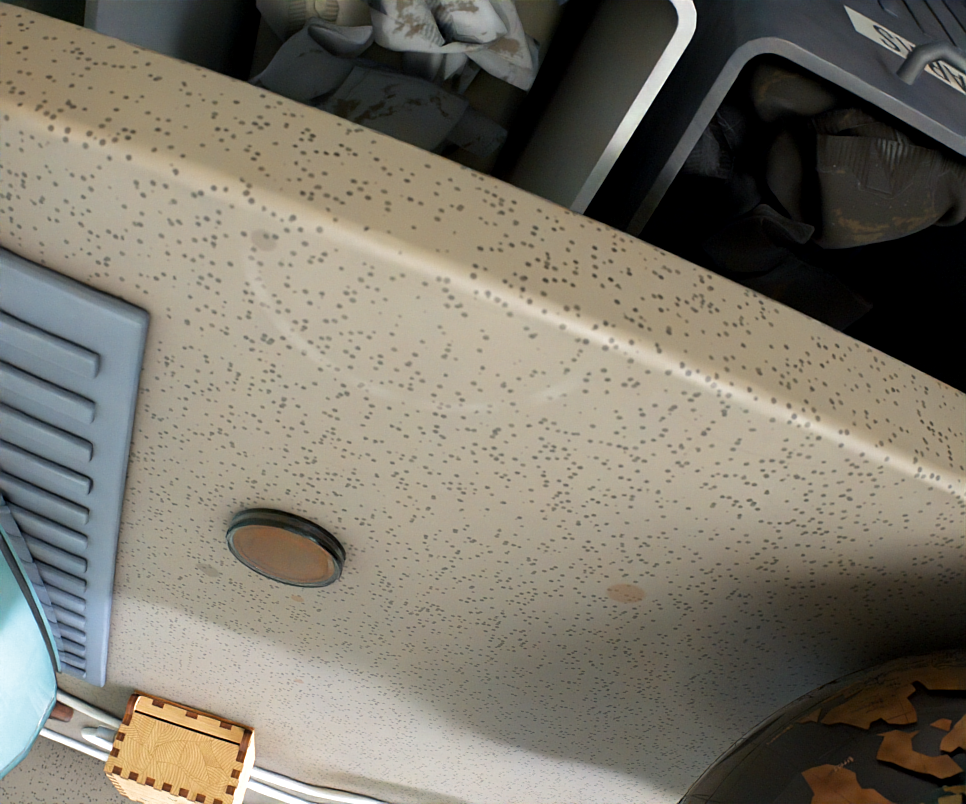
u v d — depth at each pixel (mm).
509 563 230
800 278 710
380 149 168
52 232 164
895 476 174
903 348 781
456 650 281
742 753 206
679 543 208
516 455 192
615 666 269
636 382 167
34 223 163
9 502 253
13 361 193
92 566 277
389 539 232
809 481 181
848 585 210
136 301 176
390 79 648
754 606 225
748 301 182
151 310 177
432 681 306
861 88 453
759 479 183
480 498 208
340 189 158
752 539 201
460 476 203
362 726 365
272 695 357
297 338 176
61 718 459
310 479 216
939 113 490
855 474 176
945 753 156
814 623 227
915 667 194
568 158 621
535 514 209
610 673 274
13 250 170
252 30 863
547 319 160
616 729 313
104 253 166
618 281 170
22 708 316
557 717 313
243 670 339
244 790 432
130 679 388
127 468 231
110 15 521
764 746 198
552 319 160
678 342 165
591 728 317
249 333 177
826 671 249
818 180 637
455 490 207
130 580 292
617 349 162
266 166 155
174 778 377
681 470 186
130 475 233
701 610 232
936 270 759
